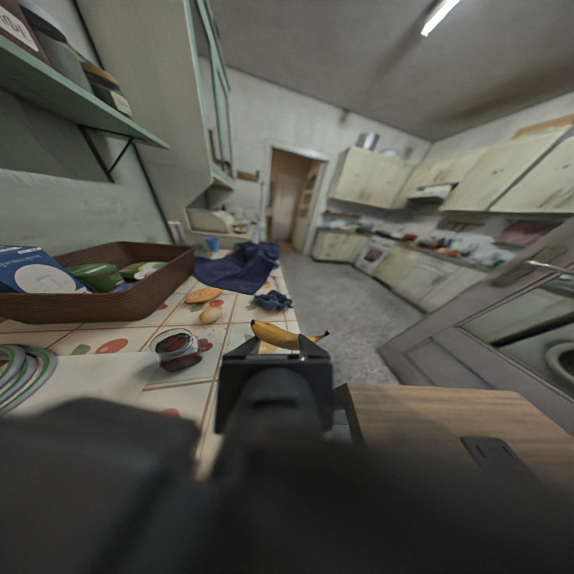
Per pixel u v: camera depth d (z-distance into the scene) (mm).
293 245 3920
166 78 502
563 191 1076
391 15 932
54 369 235
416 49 1088
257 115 1720
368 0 884
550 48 971
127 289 282
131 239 610
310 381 123
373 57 1184
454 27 942
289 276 2173
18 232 324
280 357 134
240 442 63
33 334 285
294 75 1448
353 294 1937
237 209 1697
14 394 205
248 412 79
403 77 1305
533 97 1304
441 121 1748
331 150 2057
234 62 1409
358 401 254
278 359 131
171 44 462
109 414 54
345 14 960
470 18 893
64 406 53
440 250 1605
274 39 1165
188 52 475
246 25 1102
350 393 264
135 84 501
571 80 1132
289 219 4144
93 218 469
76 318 303
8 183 309
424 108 1600
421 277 1736
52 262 295
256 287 561
